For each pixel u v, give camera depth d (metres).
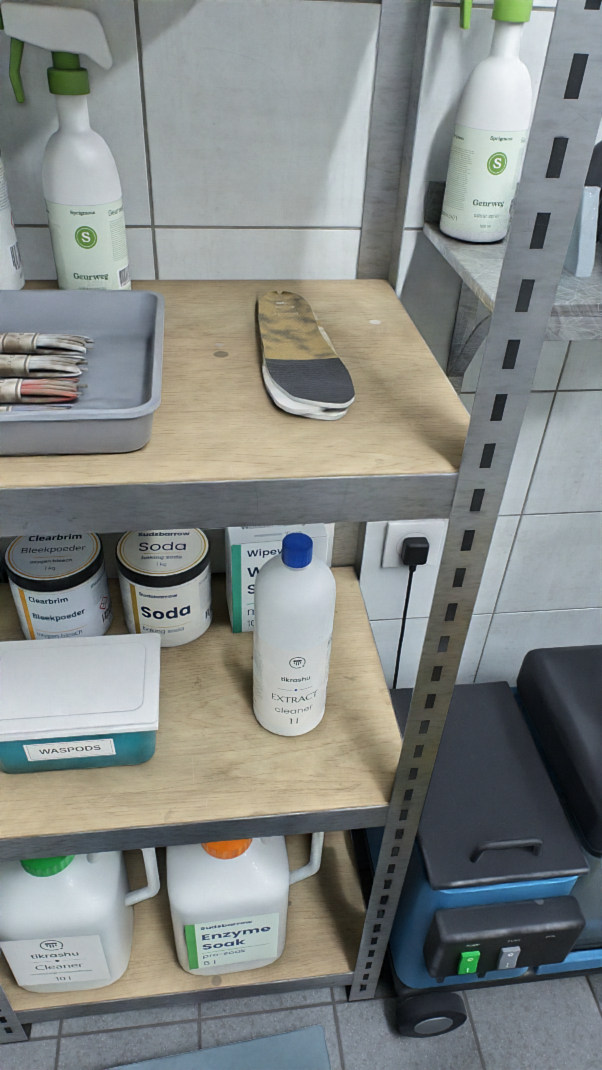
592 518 1.116
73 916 0.908
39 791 0.793
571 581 1.194
